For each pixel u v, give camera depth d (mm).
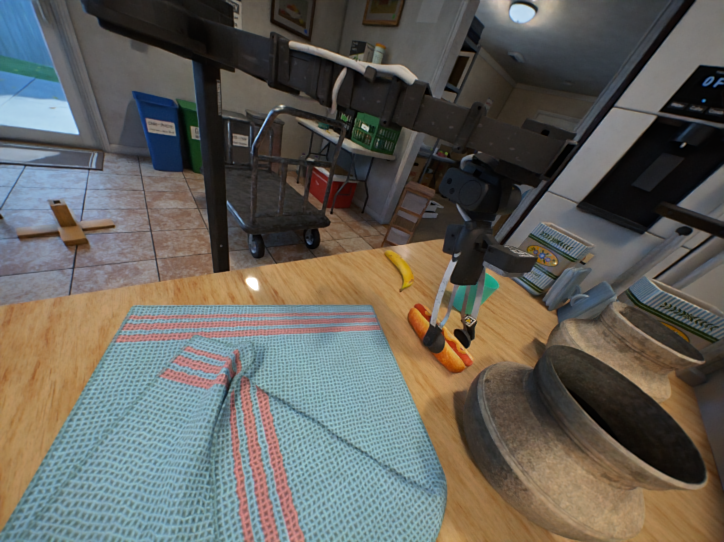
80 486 202
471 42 2033
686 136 689
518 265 300
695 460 202
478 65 4220
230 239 1719
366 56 2376
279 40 296
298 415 283
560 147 217
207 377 299
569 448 220
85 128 2100
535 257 305
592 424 198
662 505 344
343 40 2730
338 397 330
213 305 390
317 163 1449
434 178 4594
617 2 2040
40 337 285
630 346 386
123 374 278
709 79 640
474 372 444
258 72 334
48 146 2009
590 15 2315
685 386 617
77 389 257
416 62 2098
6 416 225
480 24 2009
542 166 228
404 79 246
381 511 242
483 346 510
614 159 802
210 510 212
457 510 270
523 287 806
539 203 984
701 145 682
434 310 398
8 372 251
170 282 405
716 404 533
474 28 2004
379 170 2674
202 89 456
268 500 227
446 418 355
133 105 2148
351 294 519
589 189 862
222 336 352
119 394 262
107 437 230
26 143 1940
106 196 1696
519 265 300
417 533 239
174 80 2199
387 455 291
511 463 236
